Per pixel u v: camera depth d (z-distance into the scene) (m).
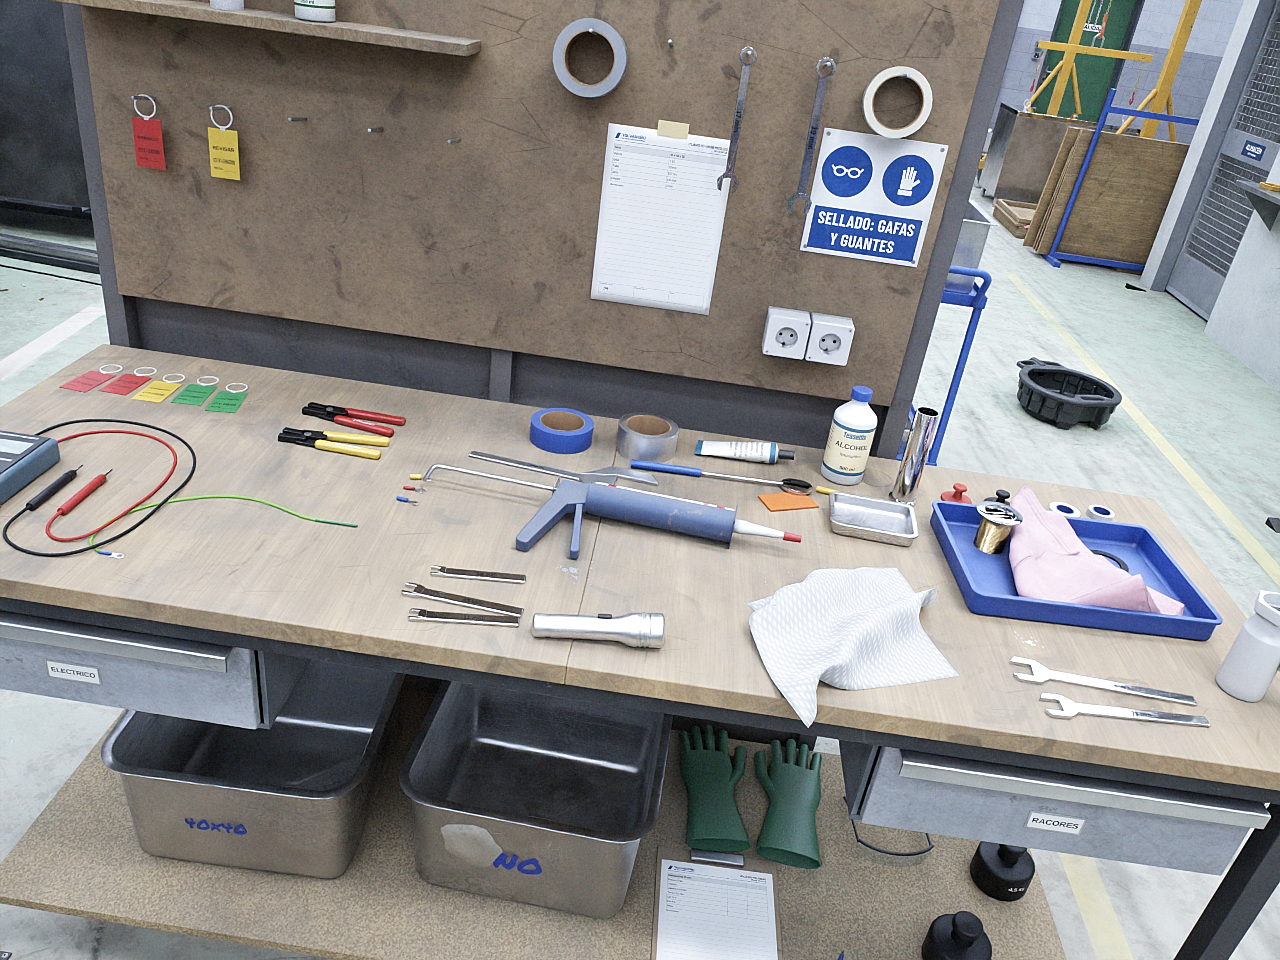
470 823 1.592
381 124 1.601
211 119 1.620
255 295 1.763
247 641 1.230
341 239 1.700
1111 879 2.141
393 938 1.615
